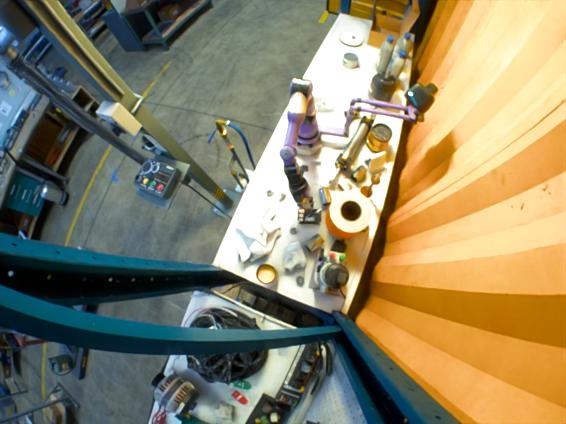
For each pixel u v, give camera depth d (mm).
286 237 932
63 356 1496
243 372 667
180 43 2717
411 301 595
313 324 1552
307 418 631
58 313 150
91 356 1677
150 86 2504
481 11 449
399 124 1032
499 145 355
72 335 147
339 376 583
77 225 2072
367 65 1150
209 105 2296
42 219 2162
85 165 2281
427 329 468
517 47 267
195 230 1944
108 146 2308
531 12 180
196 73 2469
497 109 406
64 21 278
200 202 2007
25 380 1527
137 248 1943
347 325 594
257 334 380
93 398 1536
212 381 637
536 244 213
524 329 194
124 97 619
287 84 2290
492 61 429
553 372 110
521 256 237
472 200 453
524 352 178
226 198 1798
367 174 976
